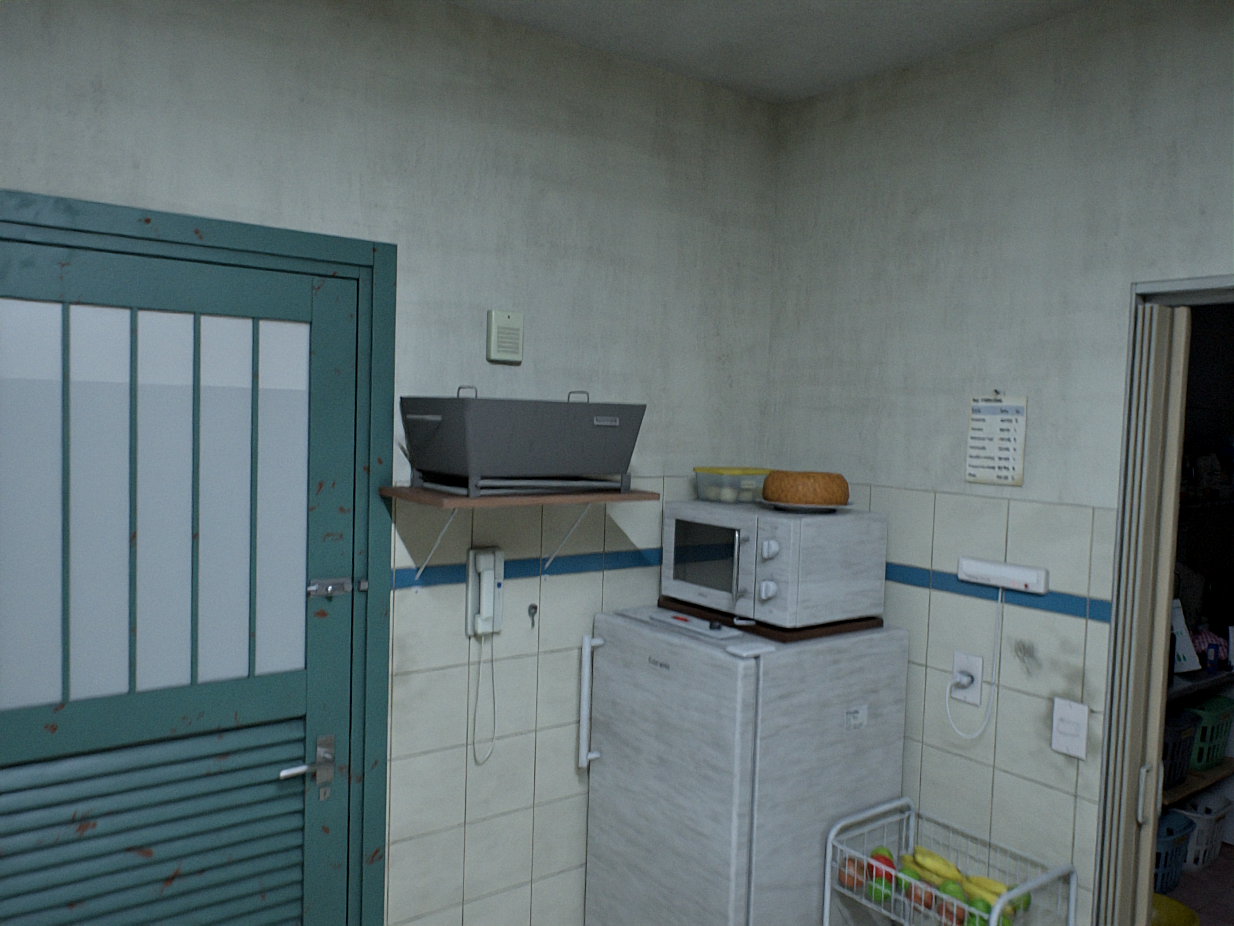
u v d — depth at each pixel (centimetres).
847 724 230.1
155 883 194.9
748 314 281.9
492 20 225.5
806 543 223.9
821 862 227.7
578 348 246.3
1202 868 395.4
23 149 171.3
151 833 193.1
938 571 241.6
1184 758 374.8
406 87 213.8
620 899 242.4
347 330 209.4
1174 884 379.2
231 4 190.7
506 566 237.2
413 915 227.9
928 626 244.0
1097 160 209.1
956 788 237.8
